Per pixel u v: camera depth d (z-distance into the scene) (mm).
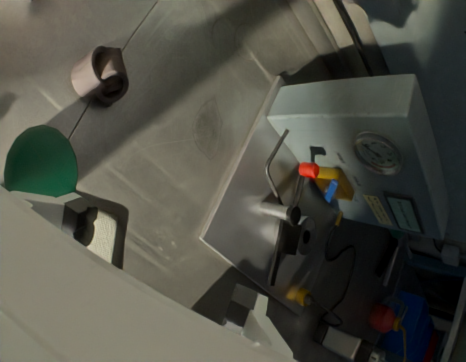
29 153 182
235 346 79
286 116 565
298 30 663
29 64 363
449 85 534
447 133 633
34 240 80
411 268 1317
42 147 187
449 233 935
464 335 964
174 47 495
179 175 524
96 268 83
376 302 1009
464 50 452
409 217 561
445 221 550
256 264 629
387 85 425
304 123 546
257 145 603
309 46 688
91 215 139
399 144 432
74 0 388
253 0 581
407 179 484
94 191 441
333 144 543
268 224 639
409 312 1181
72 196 138
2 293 58
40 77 375
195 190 545
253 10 584
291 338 742
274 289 668
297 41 663
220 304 599
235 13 559
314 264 745
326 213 754
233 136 582
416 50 530
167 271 525
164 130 500
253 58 594
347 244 850
